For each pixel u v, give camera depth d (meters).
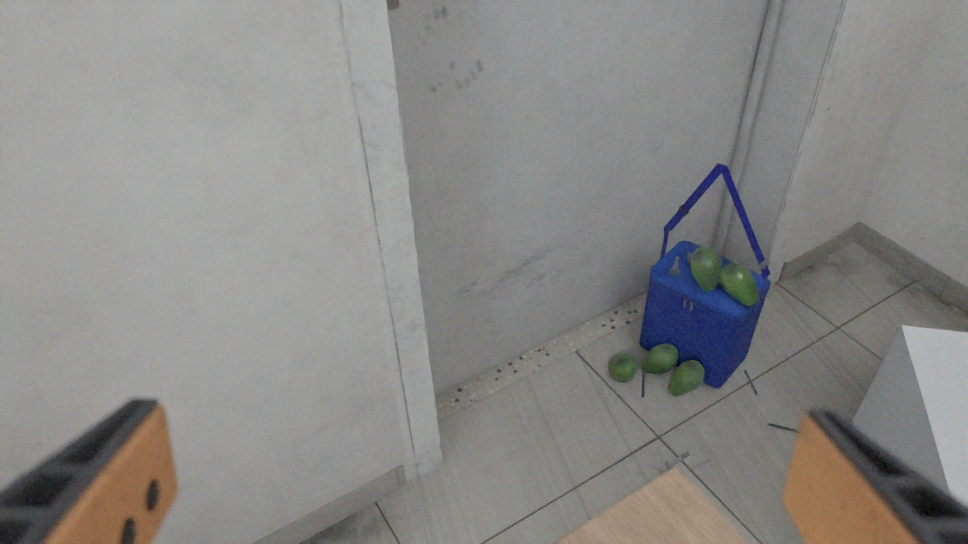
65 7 0.721
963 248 1.804
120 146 0.829
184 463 1.169
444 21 1.146
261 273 1.037
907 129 1.812
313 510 1.431
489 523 1.475
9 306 0.865
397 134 1.016
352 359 1.242
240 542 1.365
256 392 1.165
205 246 0.963
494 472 1.562
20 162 0.780
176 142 0.861
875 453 0.099
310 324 1.144
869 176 1.910
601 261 1.752
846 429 0.105
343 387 1.271
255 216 0.978
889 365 1.390
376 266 1.149
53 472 0.089
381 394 1.338
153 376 1.038
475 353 1.692
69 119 0.783
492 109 1.301
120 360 0.993
